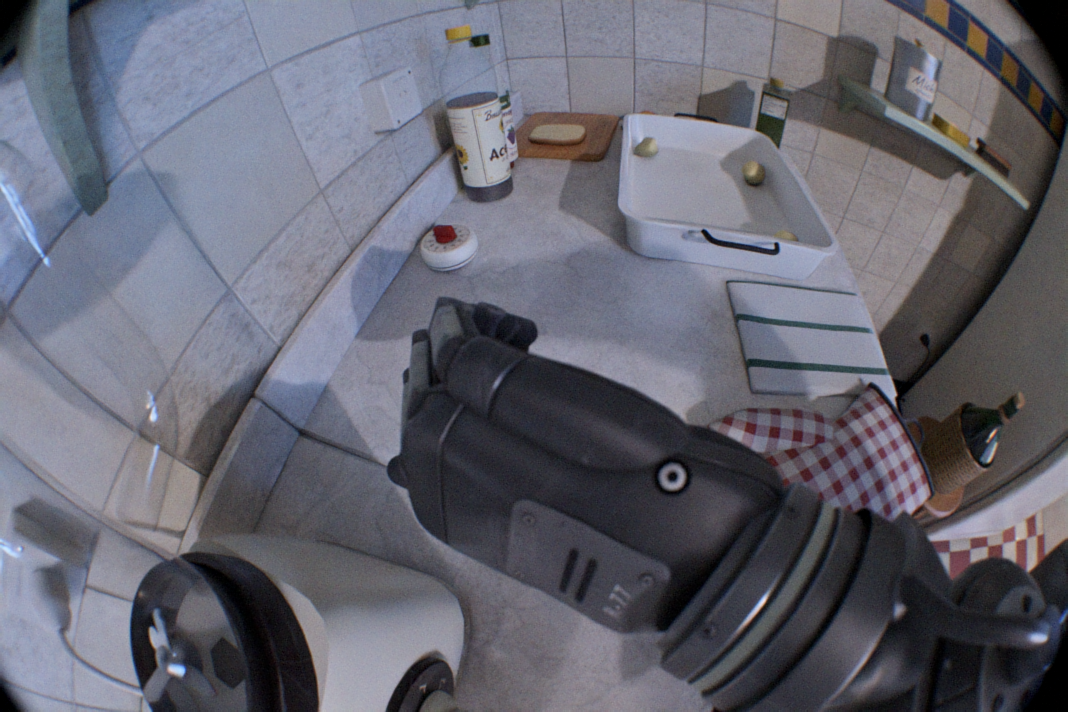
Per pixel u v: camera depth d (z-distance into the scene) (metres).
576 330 0.379
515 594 0.243
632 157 0.585
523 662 0.211
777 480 0.070
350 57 0.307
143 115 0.131
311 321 0.341
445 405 0.097
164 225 0.185
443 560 0.263
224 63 0.176
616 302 0.395
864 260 0.748
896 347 0.903
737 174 0.541
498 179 0.515
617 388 0.086
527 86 0.730
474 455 0.090
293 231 0.321
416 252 0.494
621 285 0.409
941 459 0.512
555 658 0.210
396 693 0.126
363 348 0.402
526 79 0.716
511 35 0.628
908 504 0.194
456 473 0.093
